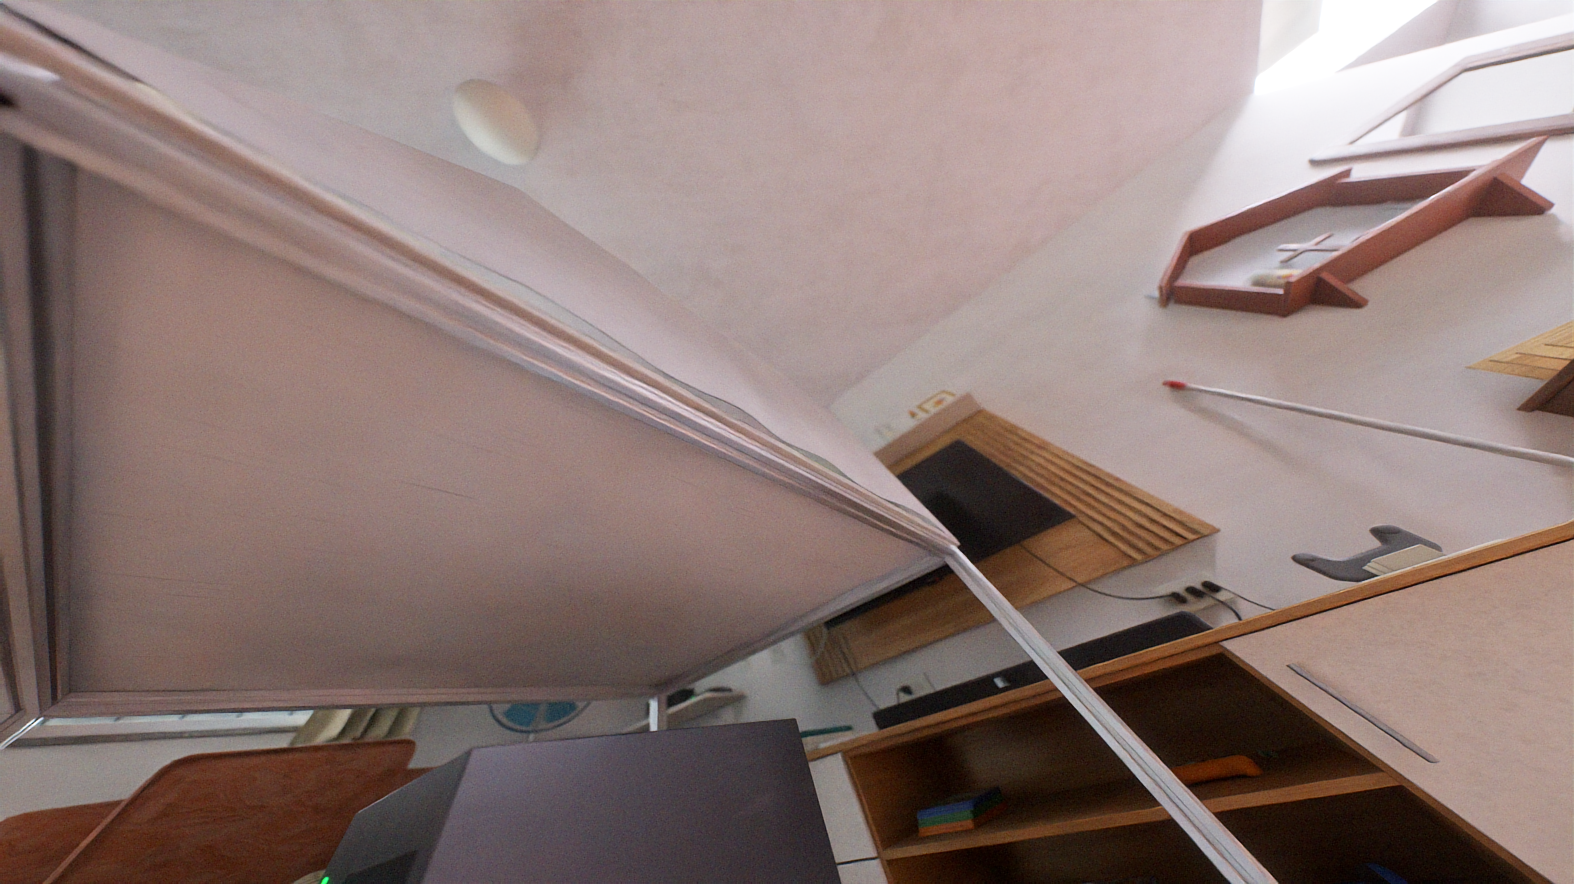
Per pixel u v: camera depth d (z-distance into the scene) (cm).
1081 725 88.6
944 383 183.5
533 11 108.3
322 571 43.4
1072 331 150.9
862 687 119.0
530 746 30.0
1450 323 85.0
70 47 16.8
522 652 71.2
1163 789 40.2
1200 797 53.2
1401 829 59.1
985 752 97.4
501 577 51.3
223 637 49.2
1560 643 41.3
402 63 110.6
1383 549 62.8
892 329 210.9
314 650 56.1
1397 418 82.5
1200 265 129.4
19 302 19.9
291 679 61.4
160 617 43.9
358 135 32.8
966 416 157.9
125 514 32.9
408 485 36.6
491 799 26.4
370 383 28.6
